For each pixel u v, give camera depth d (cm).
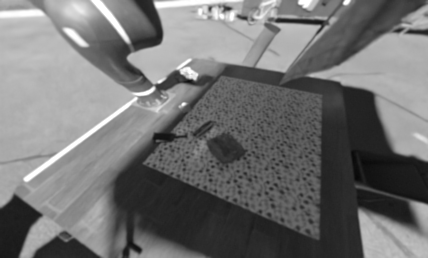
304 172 35.3
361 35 16.0
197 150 40.2
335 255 25.3
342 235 27.1
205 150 40.1
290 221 28.7
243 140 42.1
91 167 37.5
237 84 61.7
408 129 135.4
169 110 51.6
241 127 45.5
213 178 34.8
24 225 90.9
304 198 31.4
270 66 223.3
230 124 46.4
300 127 44.9
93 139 43.6
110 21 21.3
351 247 26.0
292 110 50.2
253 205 30.7
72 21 19.2
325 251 25.7
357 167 58.3
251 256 25.4
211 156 38.8
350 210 29.8
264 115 48.8
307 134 43.1
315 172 35.3
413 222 87.6
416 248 79.8
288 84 61.0
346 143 40.7
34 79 212.0
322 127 44.8
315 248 26.0
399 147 122.7
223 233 27.7
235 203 31.1
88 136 44.4
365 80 191.8
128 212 30.4
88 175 36.0
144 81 40.6
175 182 34.4
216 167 36.7
